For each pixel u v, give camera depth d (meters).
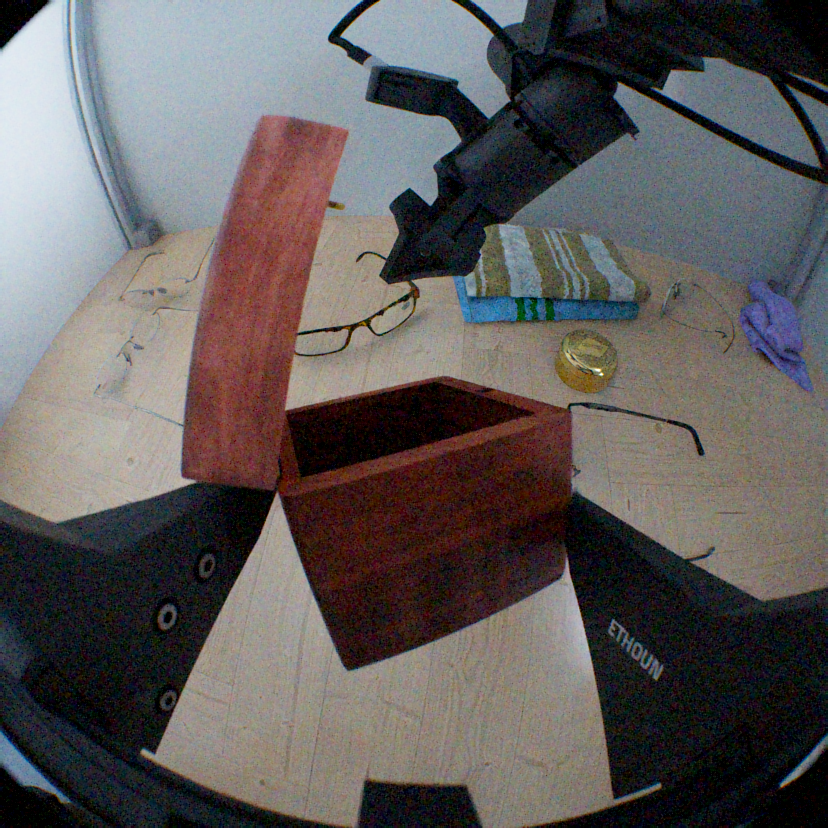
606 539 0.072
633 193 0.391
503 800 0.129
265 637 0.201
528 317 0.356
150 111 0.337
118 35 0.190
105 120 0.322
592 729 0.153
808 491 0.223
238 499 0.075
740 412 0.288
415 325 0.359
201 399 0.054
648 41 0.066
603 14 0.062
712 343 0.346
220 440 0.057
